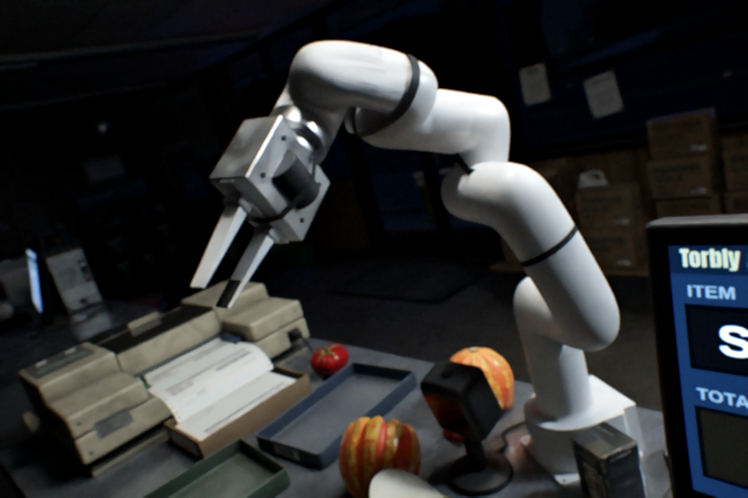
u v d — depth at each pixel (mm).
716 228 473
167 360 1438
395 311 4565
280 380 1324
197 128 8347
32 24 3799
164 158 9498
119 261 9223
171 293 7436
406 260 5911
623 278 3502
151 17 4327
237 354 1375
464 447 960
